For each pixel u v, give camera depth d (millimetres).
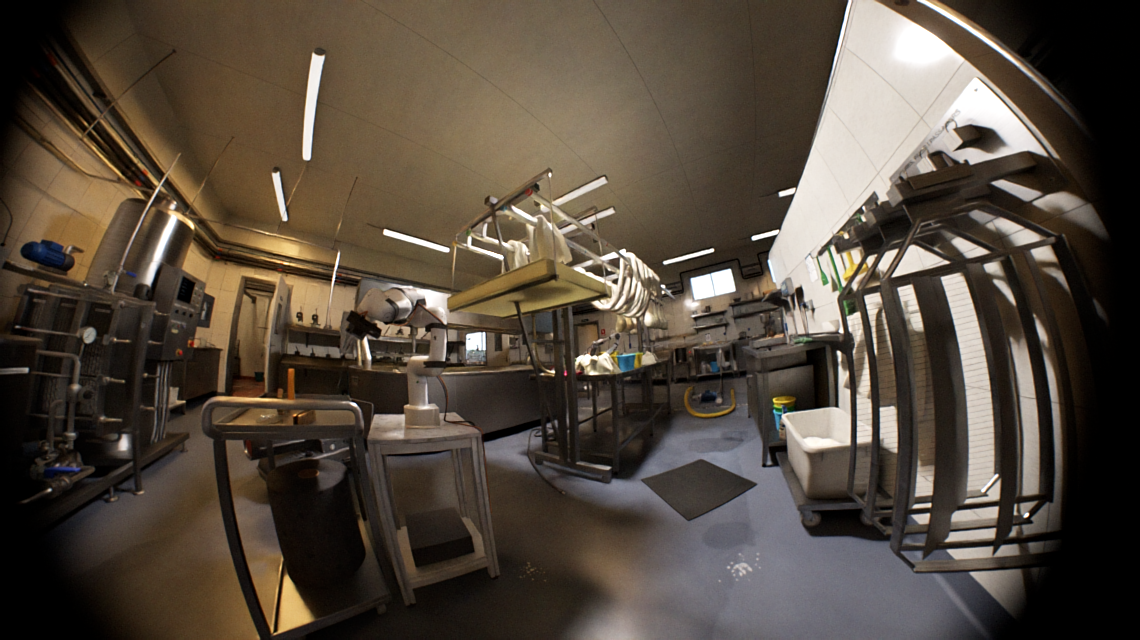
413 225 3869
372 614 280
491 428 2495
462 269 6204
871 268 253
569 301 1691
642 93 1722
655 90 1664
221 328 1791
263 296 3907
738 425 1877
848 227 587
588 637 302
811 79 973
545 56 1395
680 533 728
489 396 2594
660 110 1894
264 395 520
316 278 3393
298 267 3067
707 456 1464
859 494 328
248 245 2238
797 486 591
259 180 1723
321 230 3337
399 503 1019
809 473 521
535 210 3857
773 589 264
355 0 611
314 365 2736
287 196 2229
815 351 1160
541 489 1403
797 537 405
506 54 1350
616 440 1596
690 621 281
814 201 841
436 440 661
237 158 1263
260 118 1048
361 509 678
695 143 2268
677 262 6357
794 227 1236
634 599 425
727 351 5102
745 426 1789
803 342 1016
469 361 7508
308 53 795
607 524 933
